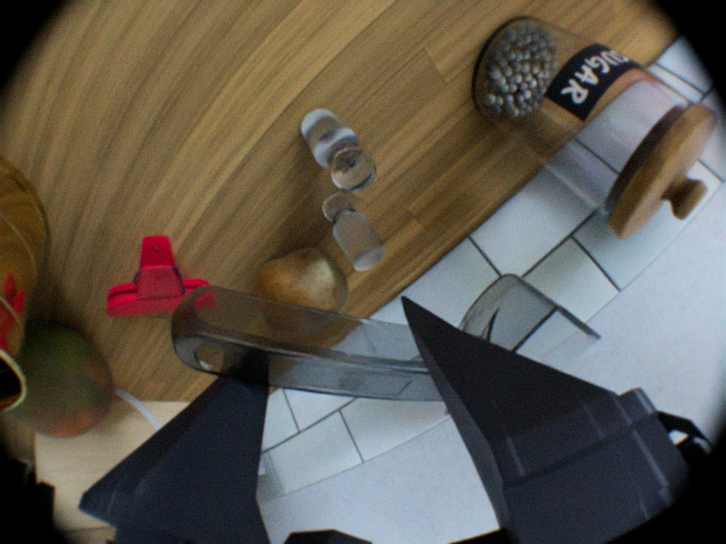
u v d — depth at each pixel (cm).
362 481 30.6
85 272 19.6
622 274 20.9
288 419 38.1
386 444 29.6
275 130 19.4
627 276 20.6
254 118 18.0
